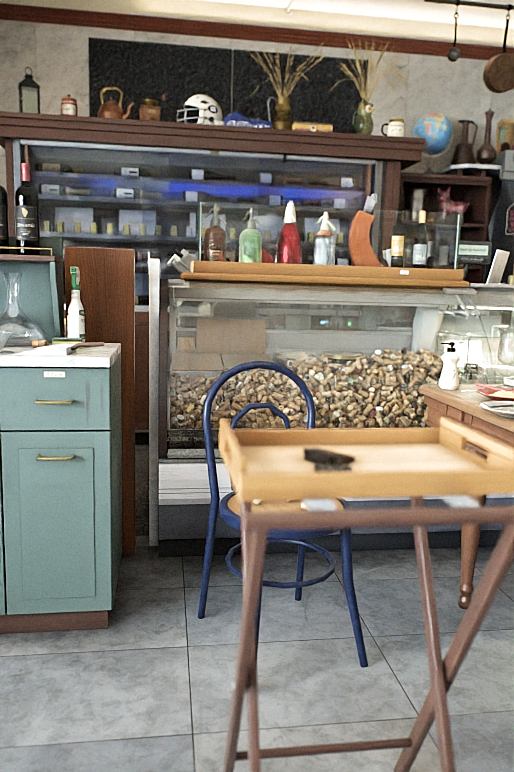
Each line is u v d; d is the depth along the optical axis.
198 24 4.648
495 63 4.202
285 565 2.606
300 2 4.692
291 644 2.027
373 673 1.885
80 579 1.983
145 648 1.984
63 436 1.910
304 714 1.694
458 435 1.219
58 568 1.968
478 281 4.907
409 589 2.425
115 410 2.102
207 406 2.025
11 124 3.961
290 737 1.606
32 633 2.050
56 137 4.018
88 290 2.462
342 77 4.863
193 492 2.476
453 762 1.158
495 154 4.738
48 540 1.950
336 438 1.268
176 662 1.914
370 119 4.334
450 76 5.002
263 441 1.245
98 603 2.006
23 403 1.878
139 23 4.602
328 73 4.849
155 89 4.695
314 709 1.716
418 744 1.355
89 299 2.468
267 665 1.910
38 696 1.738
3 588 1.956
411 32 4.908
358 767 1.511
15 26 4.518
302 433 1.255
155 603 2.264
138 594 2.327
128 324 2.503
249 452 1.194
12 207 4.096
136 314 4.310
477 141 5.113
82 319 2.222
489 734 1.636
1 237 2.118
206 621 2.153
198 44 4.707
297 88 4.829
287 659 1.944
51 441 1.907
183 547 2.657
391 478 0.975
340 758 1.538
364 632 2.110
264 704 1.731
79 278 2.245
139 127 4.069
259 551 0.924
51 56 4.581
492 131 5.118
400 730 1.643
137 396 4.403
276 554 2.712
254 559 0.934
